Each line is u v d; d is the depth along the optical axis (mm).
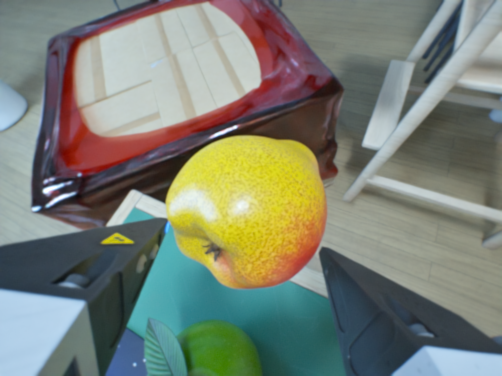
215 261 98
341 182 1020
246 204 77
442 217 892
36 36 2082
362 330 77
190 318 229
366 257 872
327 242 918
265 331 214
